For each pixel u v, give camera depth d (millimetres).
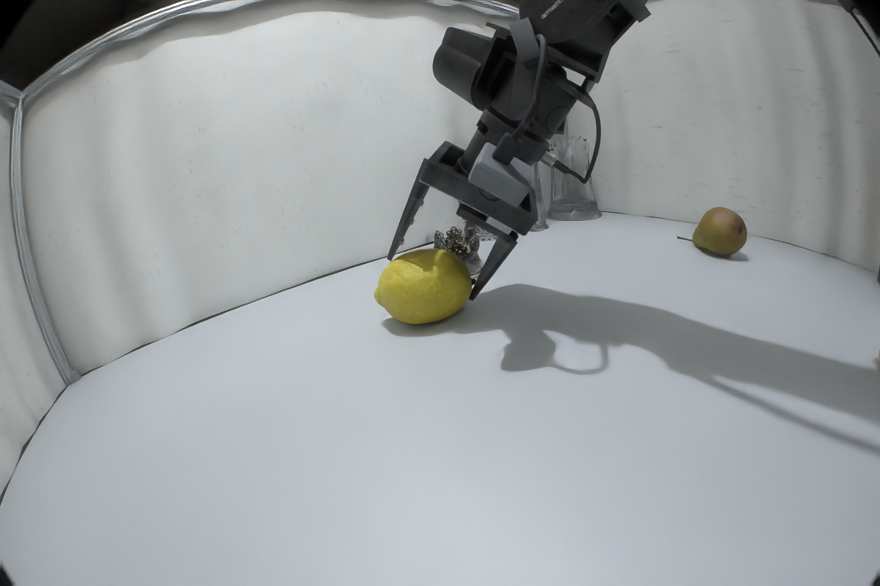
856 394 73
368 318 346
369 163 549
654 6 372
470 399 198
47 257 231
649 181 633
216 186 413
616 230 560
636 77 524
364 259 603
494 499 128
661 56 443
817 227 288
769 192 372
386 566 101
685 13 325
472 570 96
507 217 243
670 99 485
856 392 74
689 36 357
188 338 385
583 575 83
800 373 123
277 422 198
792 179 314
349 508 131
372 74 497
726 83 350
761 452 95
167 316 411
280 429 190
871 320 107
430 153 614
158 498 123
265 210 475
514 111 194
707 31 312
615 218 674
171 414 210
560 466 137
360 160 537
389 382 229
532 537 105
